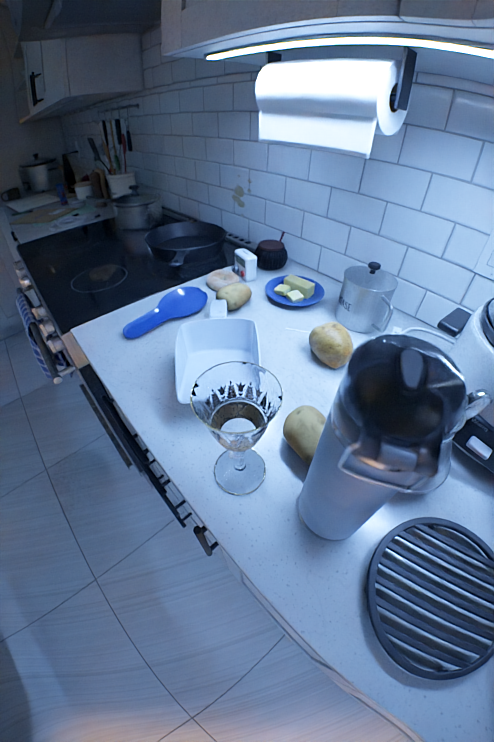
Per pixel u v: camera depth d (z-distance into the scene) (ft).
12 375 5.525
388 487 0.641
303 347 1.875
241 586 3.202
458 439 1.256
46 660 2.299
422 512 1.123
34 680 2.075
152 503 3.892
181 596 3.084
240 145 2.594
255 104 2.242
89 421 4.831
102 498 3.886
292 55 1.407
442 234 1.750
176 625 2.852
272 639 2.797
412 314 2.182
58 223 3.600
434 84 1.322
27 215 4.106
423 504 1.148
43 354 2.431
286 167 2.364
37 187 5.373
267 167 2.513
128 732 1.887
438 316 2.031
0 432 4.521
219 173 3.001
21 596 2.802
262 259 2.576
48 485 3.943
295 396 1.572
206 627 2.861
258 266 2.675
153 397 1.530
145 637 2.724
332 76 1.106
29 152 5.842
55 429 4.665
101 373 1.643
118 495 3.938
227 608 3.020
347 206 2.149
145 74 3.004
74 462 4.255
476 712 0.572
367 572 0.962
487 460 1.166
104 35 2.396
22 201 4.779
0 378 5.444
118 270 2.614
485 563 0.912
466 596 0.876
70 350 2.032
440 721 0.568
